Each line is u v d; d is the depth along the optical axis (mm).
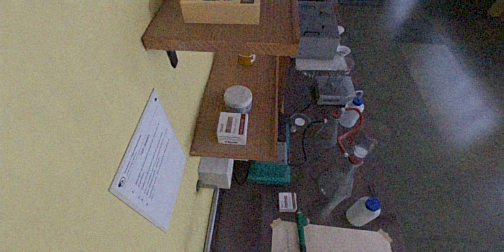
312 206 954
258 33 311
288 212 940
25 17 161
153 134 356
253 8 305
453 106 2433
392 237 885
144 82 327
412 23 3325
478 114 2370
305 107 1251
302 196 978
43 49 175
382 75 2709
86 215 231
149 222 370
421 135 2227
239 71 714
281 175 946
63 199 202
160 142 383
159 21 329
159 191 392
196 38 306
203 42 304
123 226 298
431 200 1869
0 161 151
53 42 183
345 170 1045
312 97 1300
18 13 156
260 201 967
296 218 927
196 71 573
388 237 884
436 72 2733
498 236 1714
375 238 883
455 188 1925
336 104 1255
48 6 177
